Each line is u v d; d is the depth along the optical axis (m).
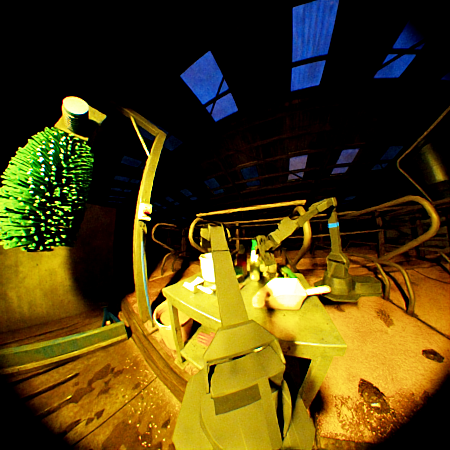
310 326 0.173
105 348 0.310
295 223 0.326
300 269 1.826
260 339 0.082
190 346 0.388
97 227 0.868
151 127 0.799
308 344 0.127
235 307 0.121
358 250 1.997
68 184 0.285
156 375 0.279
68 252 0.541
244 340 0.082
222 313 0.113
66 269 0.490
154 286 1.251
